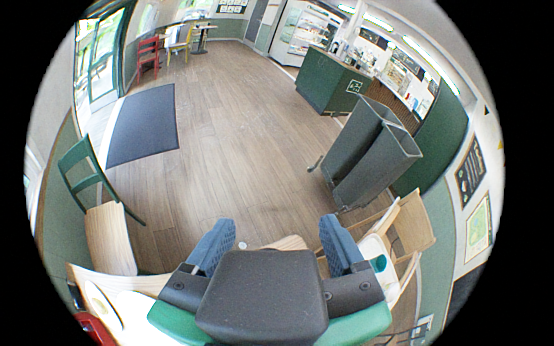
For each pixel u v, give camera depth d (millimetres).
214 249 82
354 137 1073
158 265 818
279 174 1510
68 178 303
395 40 1878
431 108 945
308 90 2310
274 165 1555
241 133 1693
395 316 644
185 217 1087
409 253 544
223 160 1451
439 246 780
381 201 1654
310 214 1350
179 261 893
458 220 483
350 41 1569
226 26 3806
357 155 1146
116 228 500
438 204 965
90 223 412
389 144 789
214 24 3551
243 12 3470
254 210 1259
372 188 1005
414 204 541
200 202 1185
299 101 2404
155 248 882
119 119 1399
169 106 1701
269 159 1582
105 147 1141
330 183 1600
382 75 2772
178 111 1684
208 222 1116
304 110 2276
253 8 3095
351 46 1497
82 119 1157
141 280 244
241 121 1802
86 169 637
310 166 1551
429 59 784
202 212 1146
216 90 2083
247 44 4003
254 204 1288
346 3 1470
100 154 1074
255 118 1888
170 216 1055
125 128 1356
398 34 1246
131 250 483
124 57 1142
